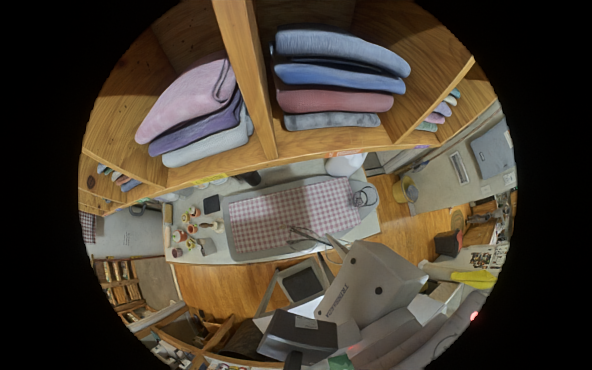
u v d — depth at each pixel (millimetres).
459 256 802
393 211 1504
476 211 1232
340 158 487
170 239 540
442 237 1165
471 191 530
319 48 69
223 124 125
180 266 1230
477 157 389
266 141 137
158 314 507
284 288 1066
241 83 66
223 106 111
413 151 1072
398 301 52
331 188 558
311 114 160
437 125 200
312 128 179
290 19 123
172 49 90
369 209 535
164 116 83
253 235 500
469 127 420
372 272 79
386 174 1655
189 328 792
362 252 100
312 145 188
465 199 609
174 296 1048
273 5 84
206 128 122
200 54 142
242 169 182
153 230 747
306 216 525
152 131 89
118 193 127
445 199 888
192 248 534
